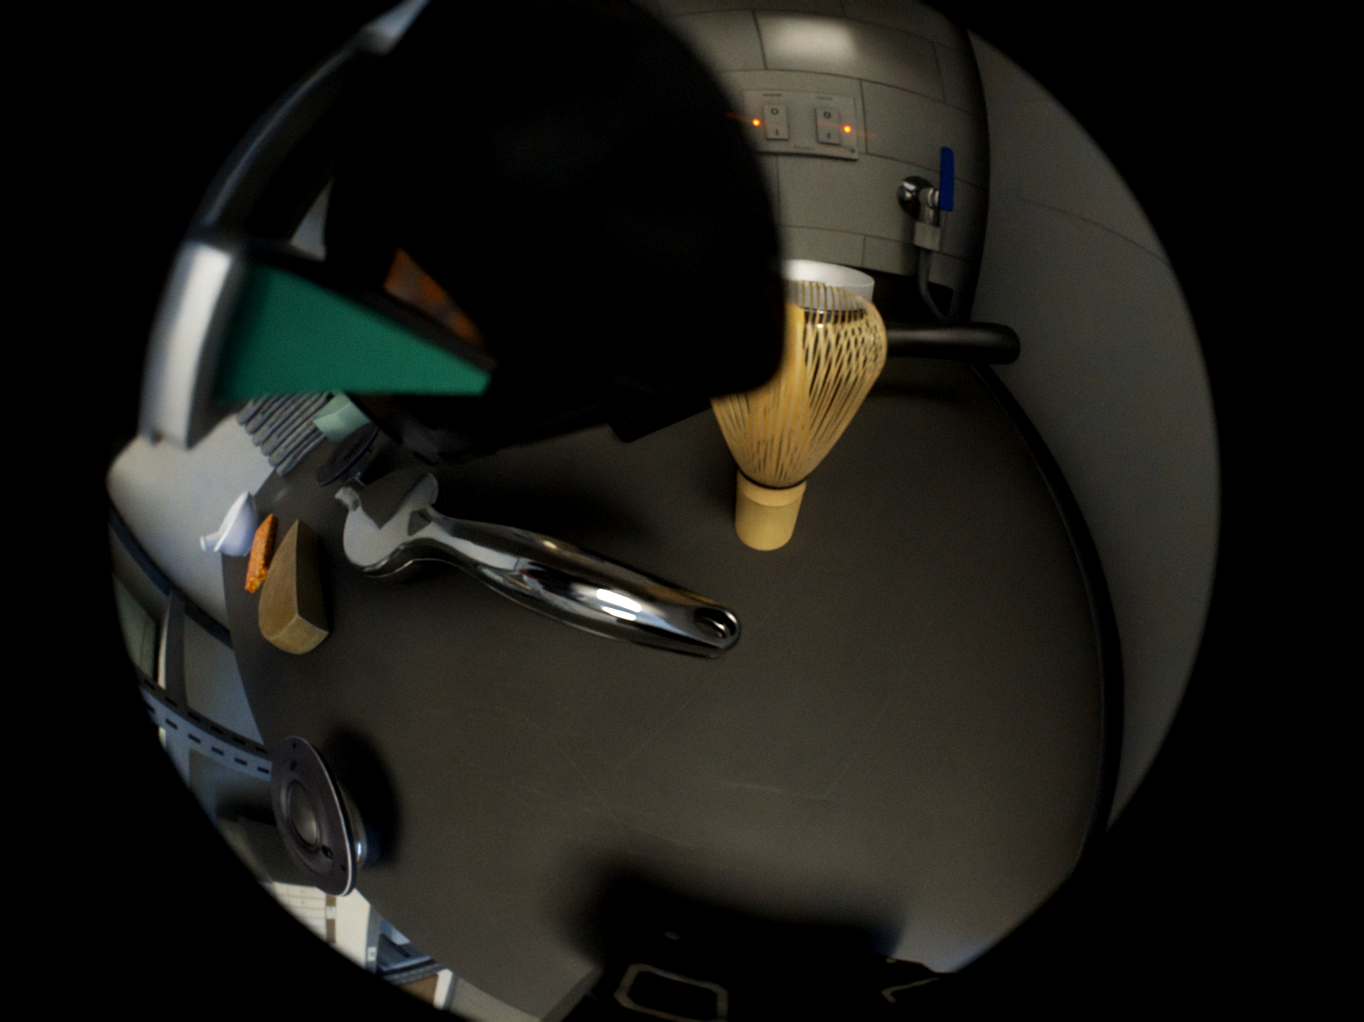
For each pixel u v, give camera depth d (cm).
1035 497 12.9
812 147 19.6
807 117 16.9
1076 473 10.5
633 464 19.3
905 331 15.6
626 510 17.1
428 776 8.6
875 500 15.2
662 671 11.5
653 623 9.8
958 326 14.0
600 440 21.3
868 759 7.9
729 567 14.1
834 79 12.1
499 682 11.7
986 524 12.8
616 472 19.0
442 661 12.4
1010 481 14.1
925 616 10.8
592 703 10.9
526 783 8.8
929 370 23.1
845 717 9.2
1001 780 5.0
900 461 16.6
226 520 19.0
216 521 22.7
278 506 25.7
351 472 20.4
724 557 14.5
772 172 23.8
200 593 16.8
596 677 11.6
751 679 10.8
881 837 5.7
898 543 13.4
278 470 29.8
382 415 6.1
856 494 15.6
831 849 6.0
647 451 19.9
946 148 10.4
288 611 11.2
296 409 29.3
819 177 22.5
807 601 12.5
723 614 10.7
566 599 9.9
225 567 19.8
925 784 6.5
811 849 6.2
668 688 11.1
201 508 18.9
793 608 12.4
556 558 10.4
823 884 5.0
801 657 11.0
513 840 7.1
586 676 11.7
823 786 7.7
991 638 9.2
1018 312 15.0
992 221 13.9
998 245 14.6
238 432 26.9
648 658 11.9
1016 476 14.2
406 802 7.5
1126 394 5.0
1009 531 12.1
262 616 11.1
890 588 12.1
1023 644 8.3
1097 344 6.7
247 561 19.6
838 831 6.4
